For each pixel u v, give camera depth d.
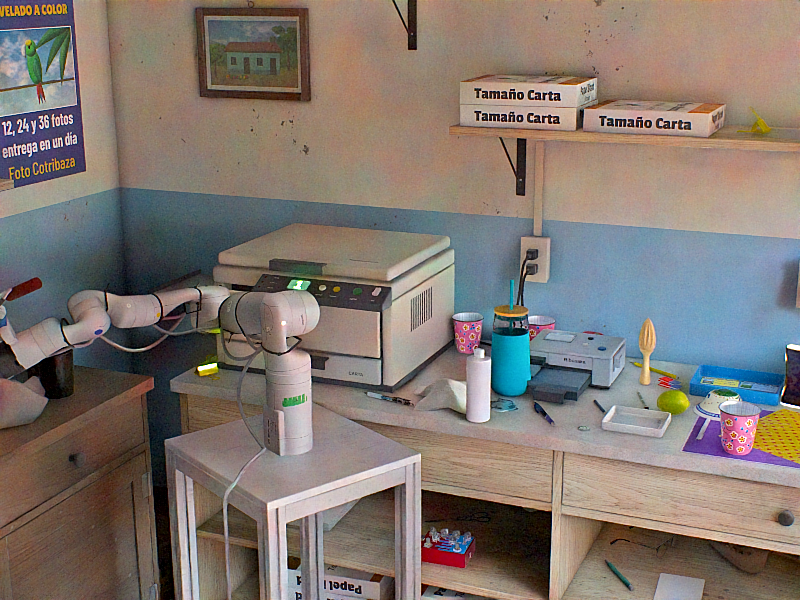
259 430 2.508
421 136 3.077
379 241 2.963
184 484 2.477
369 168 3.159
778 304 2.820
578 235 2.974
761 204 2.776
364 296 2.669
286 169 3.260
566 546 2.617
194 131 3.350
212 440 2.456
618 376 2.854
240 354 2.877
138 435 2.805
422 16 2.994
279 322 2.292
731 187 2.794
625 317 2.980
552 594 2.594
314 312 2.327
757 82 2.712
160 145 3.408
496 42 2.934
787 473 2.300
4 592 2.420
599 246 2.959
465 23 2.954
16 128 3.068
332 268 2.736
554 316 3.055
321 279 2.745
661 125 2.582
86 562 2.679
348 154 3.174
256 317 2.454
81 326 2.439
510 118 2.715
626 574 2.723
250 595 3.152
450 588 2.700
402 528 2.413
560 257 3.008
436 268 2.926
